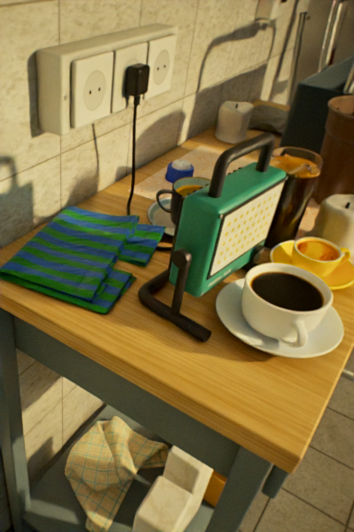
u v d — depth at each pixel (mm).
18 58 580
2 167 635
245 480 522
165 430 625
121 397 648
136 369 523
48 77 603
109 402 673
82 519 1074
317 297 547
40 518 1072
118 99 695
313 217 804
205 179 756
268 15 1071
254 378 516
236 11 1006
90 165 801
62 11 607
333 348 529
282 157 691
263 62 1258
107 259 677
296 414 480
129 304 606
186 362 530
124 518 1080
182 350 545
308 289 558
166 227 752
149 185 877
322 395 501
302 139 945
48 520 1069
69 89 612
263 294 547
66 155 736
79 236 717
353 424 1583
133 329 569
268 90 1385
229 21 999
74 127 641
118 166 877
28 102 624
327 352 524
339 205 695
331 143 777
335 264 628
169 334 565
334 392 1688
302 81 918
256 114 1170
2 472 1015
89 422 1329
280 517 1324
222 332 572
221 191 494
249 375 519
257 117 1157
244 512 553
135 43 687
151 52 714
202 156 993
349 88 855
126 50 661
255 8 1076
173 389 502
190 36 894
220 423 484
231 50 1066
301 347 541
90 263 662
